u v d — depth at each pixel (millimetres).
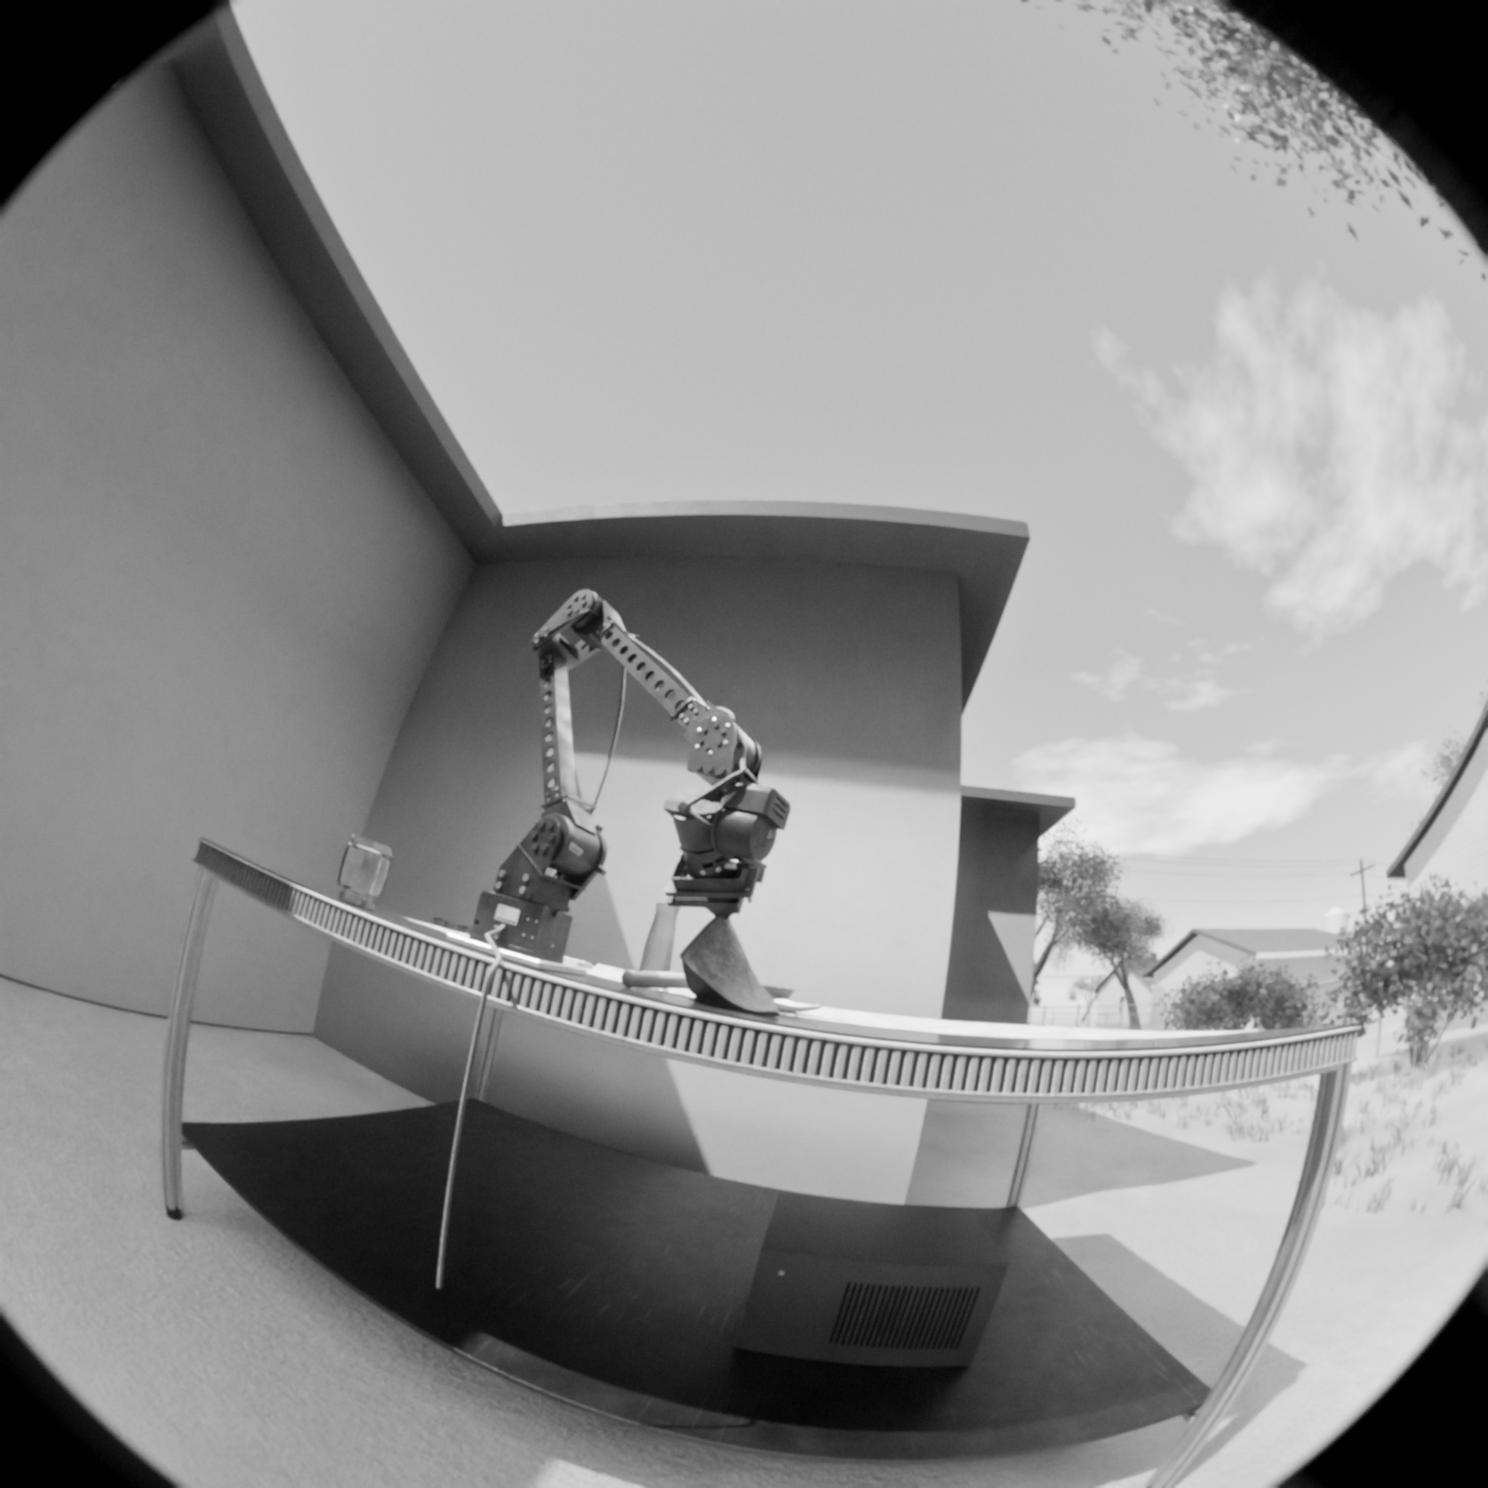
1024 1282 748
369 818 2655
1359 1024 335
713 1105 1879
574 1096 1958
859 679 2507
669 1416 369
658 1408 384
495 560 3243
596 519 2805
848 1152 1725
